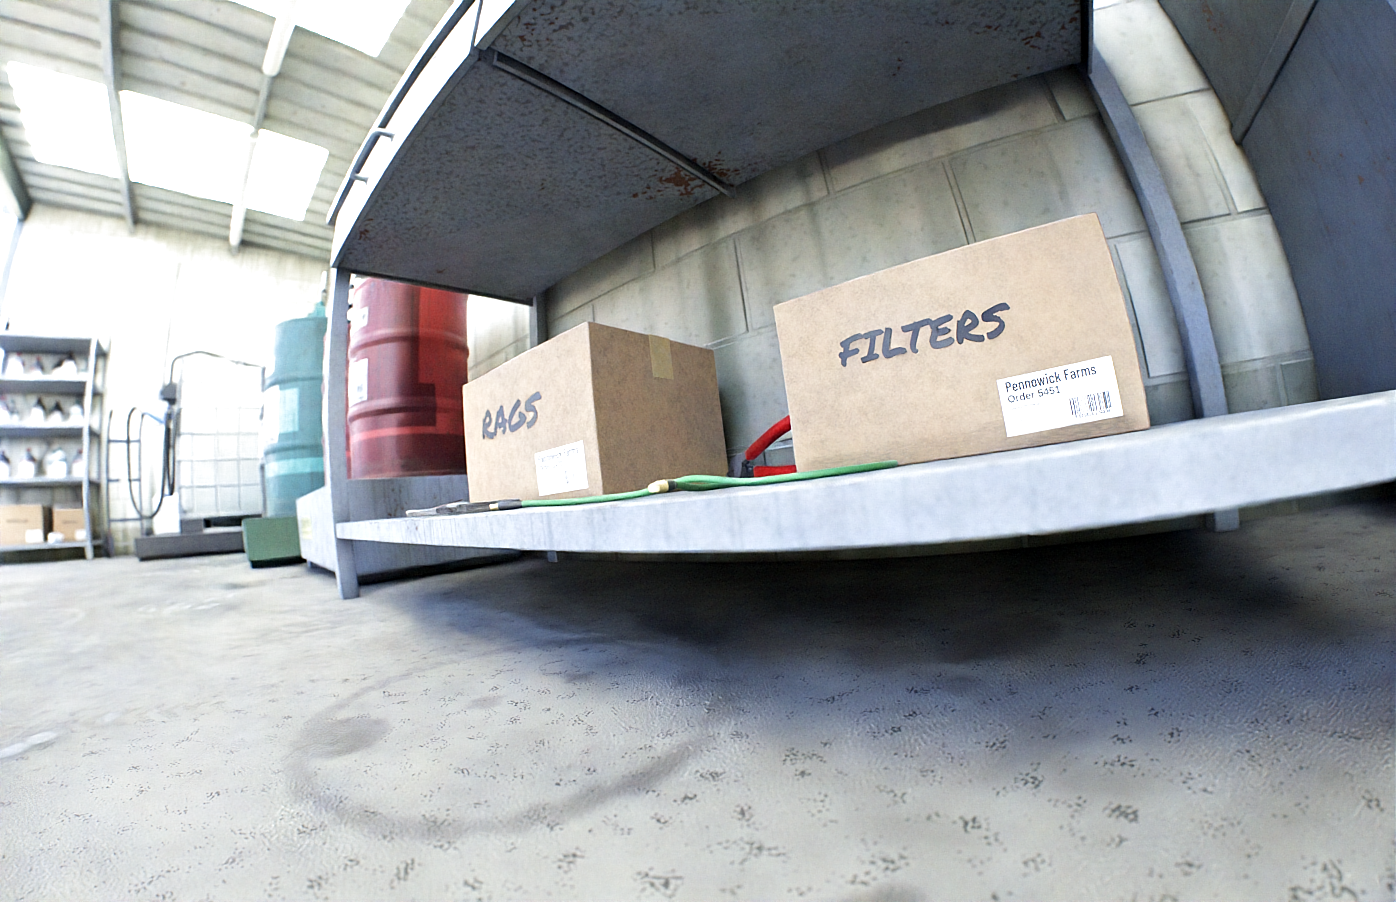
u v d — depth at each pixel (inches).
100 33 32.24
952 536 7.10
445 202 29.62
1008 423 15.36
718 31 19.01
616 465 26.35
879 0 16.85
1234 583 11.25
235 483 89.51
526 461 29.54
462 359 53.37
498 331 60.93
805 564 33.65
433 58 20.98
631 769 9.76
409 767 9.33
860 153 31.67
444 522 17.78
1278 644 6.92
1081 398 13.64
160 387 97.69
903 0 16.70
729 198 38.79
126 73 45.92
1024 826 5.57
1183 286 18.20
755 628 20.26
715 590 28.98
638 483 27.50
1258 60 10.70
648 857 6.63
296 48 62.81
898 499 7.65
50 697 7.45
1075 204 23.10
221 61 56.60
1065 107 22.44
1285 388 15.90
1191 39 15.15
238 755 8.18
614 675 16.15
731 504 9.62
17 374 55.45
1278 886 2.21
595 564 45.51
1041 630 13.53
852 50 20.45
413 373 46.79
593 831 7.41
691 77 22.24
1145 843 4.10
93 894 2.40
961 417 16.50
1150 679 8.34
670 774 9.46
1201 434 4.76
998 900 4.28
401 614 26.95
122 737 7.07
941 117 27.73
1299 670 5.65
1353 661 4.76
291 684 13.82
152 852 3.90
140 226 88.74
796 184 34.97
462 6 18.54
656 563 42.62
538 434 28.70
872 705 11.50
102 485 79.87
